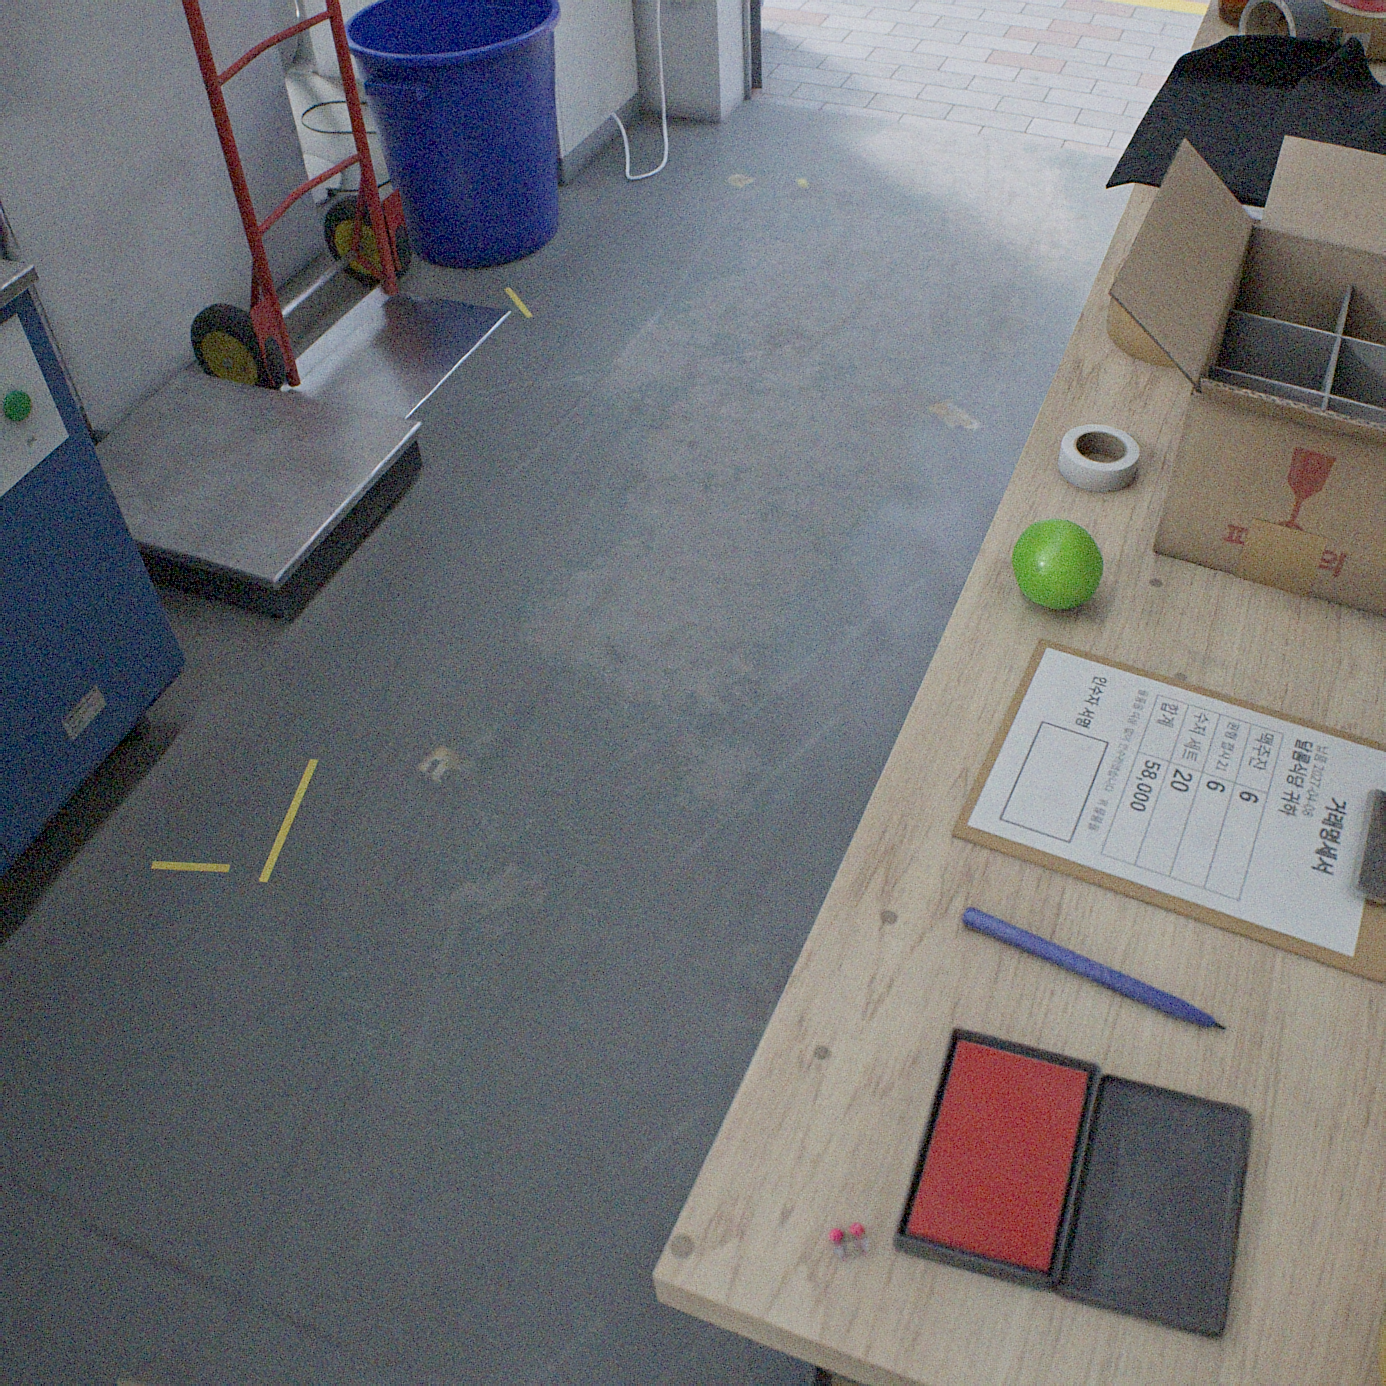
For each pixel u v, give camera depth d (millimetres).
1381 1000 648
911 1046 647
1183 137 1293
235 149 2130
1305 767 747
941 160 3035
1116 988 655
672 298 2655
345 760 1871
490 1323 1343
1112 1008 655
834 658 1965
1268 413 761
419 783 1838
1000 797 743
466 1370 1311
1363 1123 605
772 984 1606
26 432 1463
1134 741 765
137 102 2247
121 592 1685
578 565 2125
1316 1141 601
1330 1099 614
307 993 1619
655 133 3186
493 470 2300
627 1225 1411
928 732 782
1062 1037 646
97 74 2146
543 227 2784
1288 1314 548
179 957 1659
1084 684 797
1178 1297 554
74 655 1635
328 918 1693
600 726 1895
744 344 2531
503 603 2073
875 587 2063
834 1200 596
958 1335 552
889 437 2317
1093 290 1103
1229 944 676
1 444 1434
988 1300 562
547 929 1671
